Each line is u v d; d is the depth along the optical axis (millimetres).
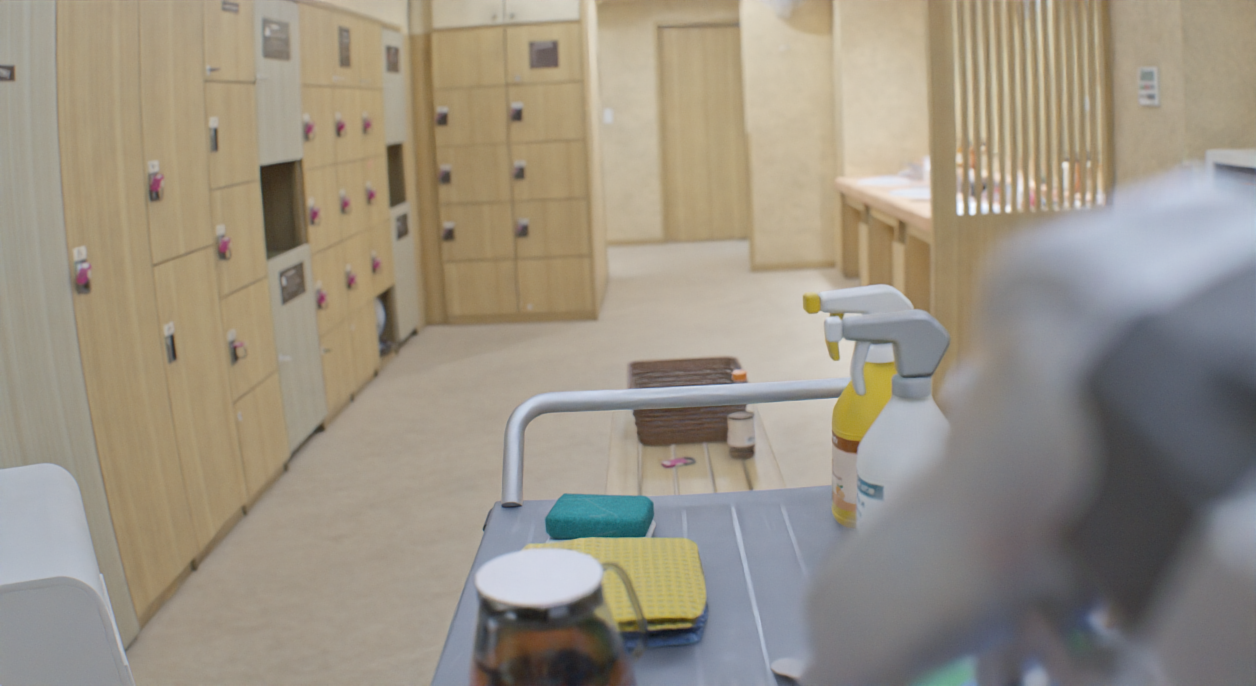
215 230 2937
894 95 7235
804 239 7645
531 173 5959
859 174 7288
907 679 209
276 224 3856
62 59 1995
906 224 5329
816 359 4973
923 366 812
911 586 194
